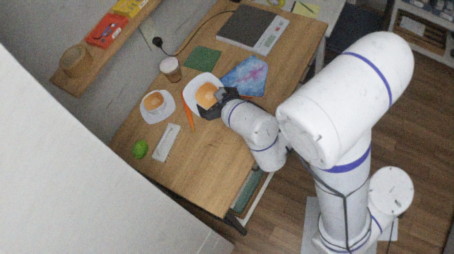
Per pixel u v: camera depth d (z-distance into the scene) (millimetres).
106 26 985
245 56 1398
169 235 881
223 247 1524
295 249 1769
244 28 1425
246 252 1811
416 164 1855
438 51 2061
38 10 785
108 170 536
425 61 2196
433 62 2179
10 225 363
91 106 1161
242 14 1471
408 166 1861
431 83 2100
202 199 1132
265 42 1385
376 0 2449
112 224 604
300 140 464
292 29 1430
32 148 368
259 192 1790
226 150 1206
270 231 1847
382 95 434
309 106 422
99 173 516
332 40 1856
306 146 460
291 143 508
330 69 457
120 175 574
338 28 1890
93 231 553
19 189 365
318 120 412
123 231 651
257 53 1382
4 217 349
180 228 933
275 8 1513
